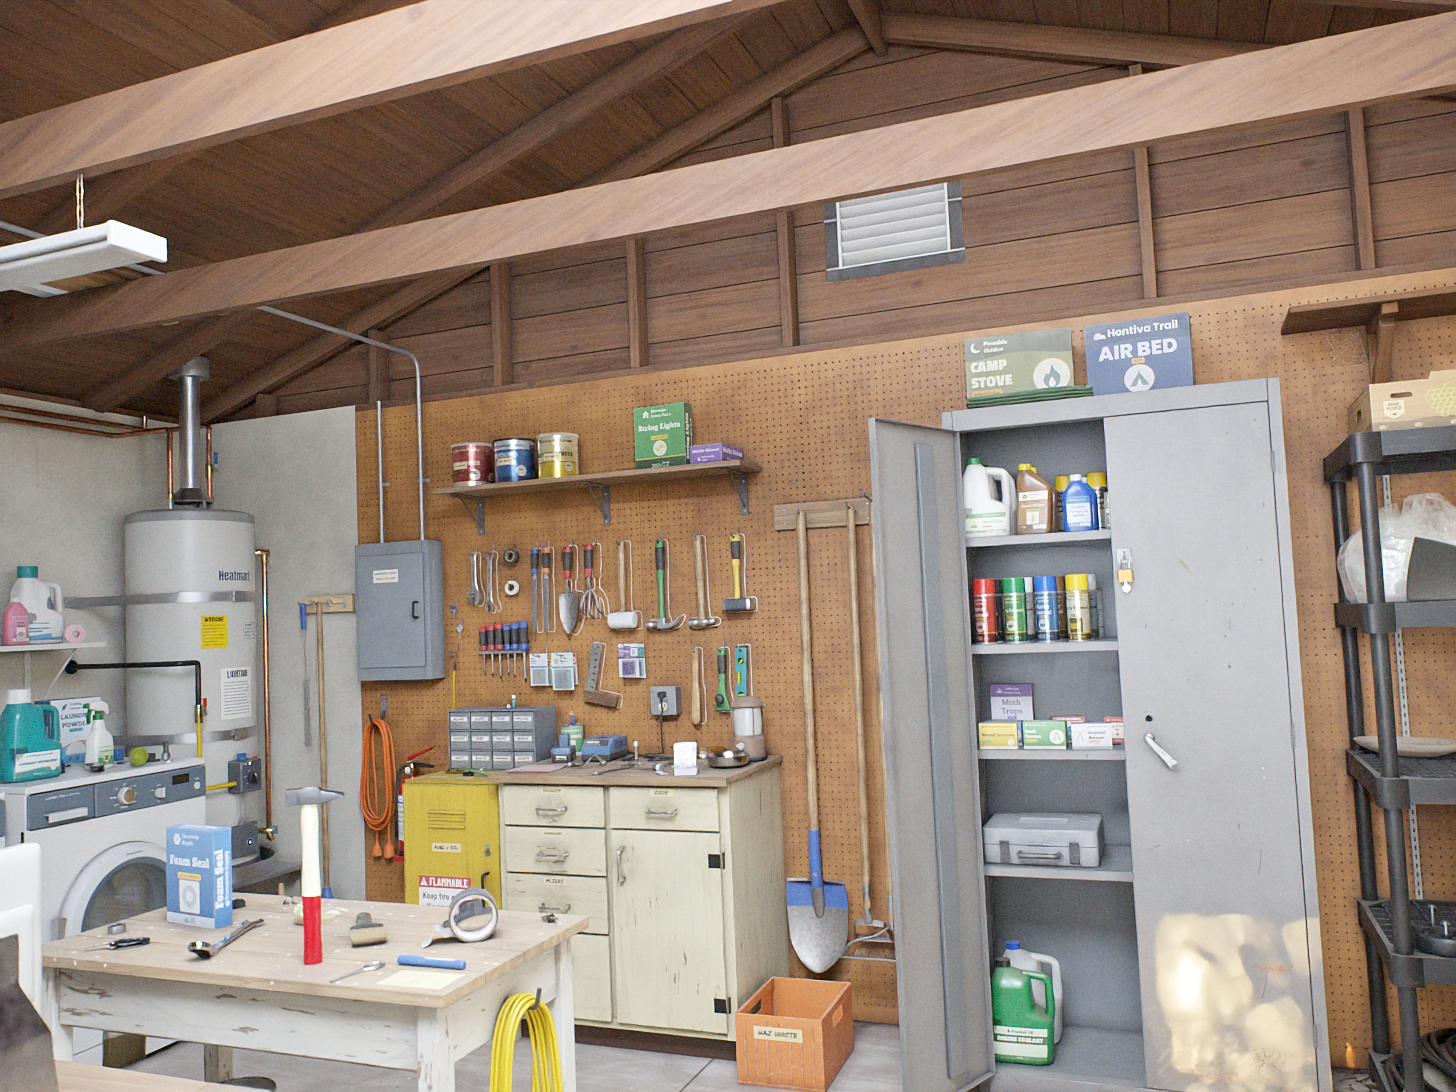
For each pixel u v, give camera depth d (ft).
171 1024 6.915
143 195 11.752
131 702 14.467
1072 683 11.891
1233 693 10.035
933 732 10.327
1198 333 11.632
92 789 11.927
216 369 15.861
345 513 15.602
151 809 12.613
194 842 7.769
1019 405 10.835
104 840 12.043
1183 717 10.179
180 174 11.637
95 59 9.808
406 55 6.503
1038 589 10.983
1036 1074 10.578
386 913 7.877
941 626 10.544
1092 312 12.046
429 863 13.096
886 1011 12.529
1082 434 11.960
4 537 13.900
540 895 12.272
